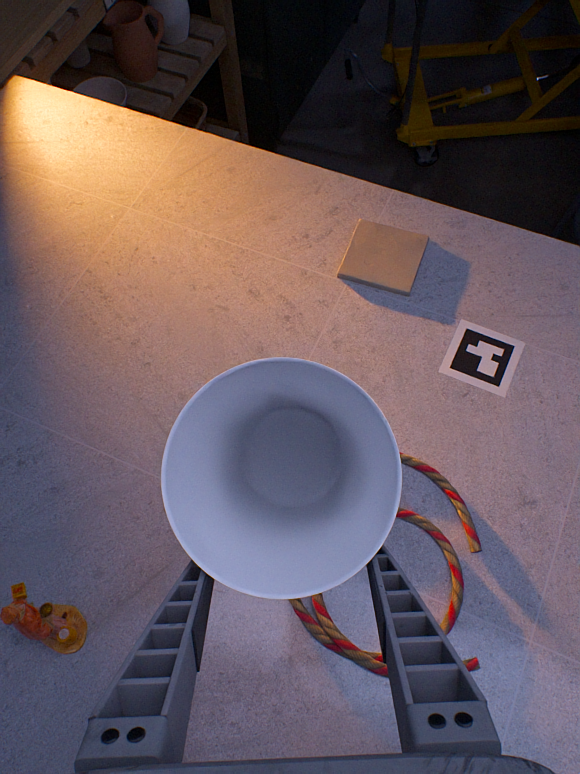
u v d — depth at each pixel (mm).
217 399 254
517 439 728
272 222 881
